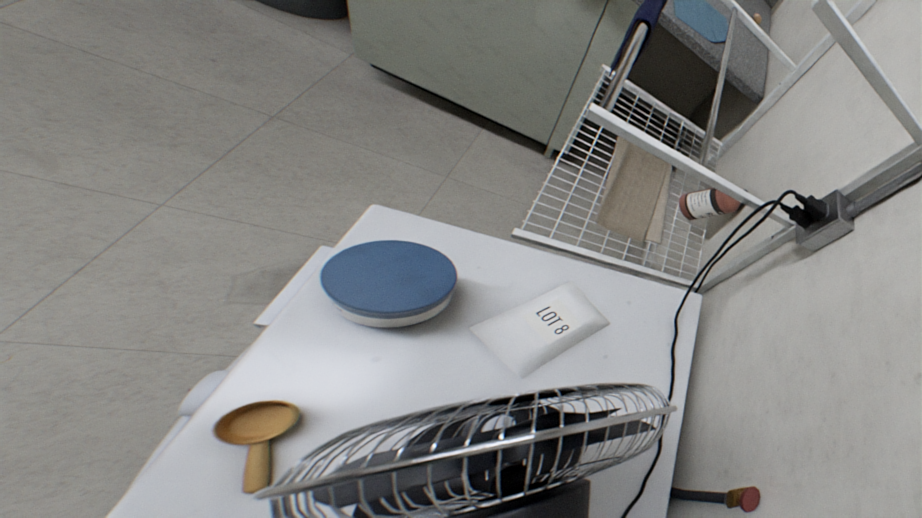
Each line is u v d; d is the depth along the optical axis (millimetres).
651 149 474
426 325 454
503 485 334
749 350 674
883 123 630
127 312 626
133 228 657
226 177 753
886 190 533
